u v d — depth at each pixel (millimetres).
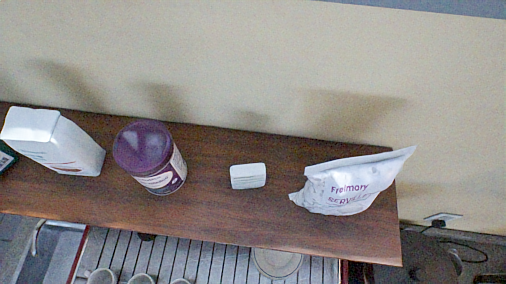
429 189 803
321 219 545
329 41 371
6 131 437
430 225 1094
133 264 762
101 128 617
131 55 446
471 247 1204
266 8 338
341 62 402
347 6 322
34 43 450
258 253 730
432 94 439
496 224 1033
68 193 560
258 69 438
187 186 568
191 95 526
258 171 501
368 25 341
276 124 583
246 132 617
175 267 760
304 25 353
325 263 768
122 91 544
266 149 602
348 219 546
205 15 358
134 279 712
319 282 749
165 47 420
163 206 552
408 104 468
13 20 410
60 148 457
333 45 376
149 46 422
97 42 429
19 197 556
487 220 1003
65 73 514
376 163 426
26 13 394
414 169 695
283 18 348
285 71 434
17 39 446
